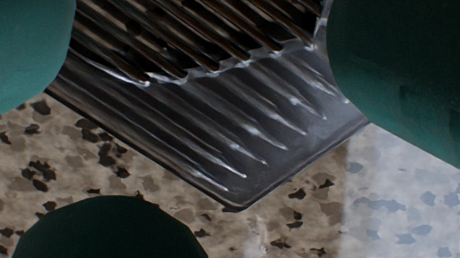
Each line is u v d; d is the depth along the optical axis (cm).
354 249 17.2
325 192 16.4
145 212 10.5
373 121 9.5
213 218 17.1
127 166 16.5
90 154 16.5
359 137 15.5
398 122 9.0
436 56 8.3
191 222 17.3
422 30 8.4
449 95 8.2
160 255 10.3
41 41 8.4
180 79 14.8
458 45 8.1
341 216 16.7
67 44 8.9
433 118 8.5
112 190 17.0
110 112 15.3
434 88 8.3
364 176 16.0
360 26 8.9
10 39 8.1
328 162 15.9
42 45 8.5
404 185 16.1
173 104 15.1
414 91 8.6
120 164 16.5
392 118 9.0
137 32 14.7
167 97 15.0
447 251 17.0
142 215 10.4
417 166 15.7
